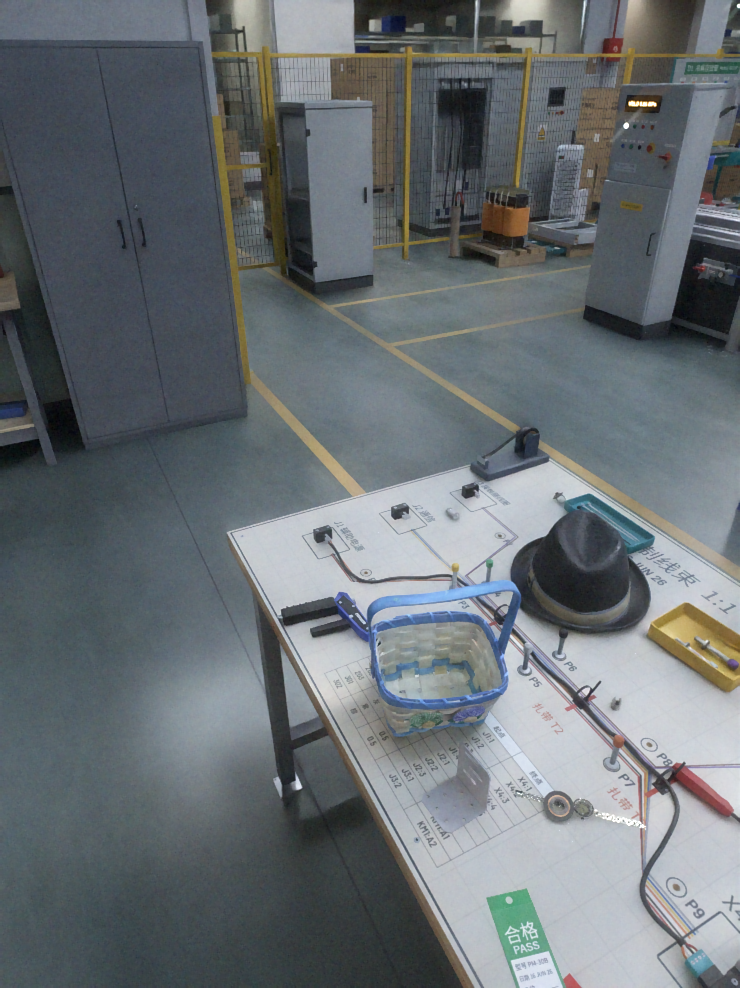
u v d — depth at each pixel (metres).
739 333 4.501
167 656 2.225
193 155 3.045
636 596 1.182
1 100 2.643
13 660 2.219
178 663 2.197
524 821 0.830
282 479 3.203
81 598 2.481
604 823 0.826
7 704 2.061
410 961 1.446
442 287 6.109
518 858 0.791
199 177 3.100
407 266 6.812
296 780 1.817
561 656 1.060
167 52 2.814
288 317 5.397
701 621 1.114
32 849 1.669
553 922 0.730
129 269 3.153
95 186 2.929
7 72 2.611
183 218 3.153
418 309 5.536
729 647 1.073
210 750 1.909
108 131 2.853
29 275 3.387
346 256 5.932
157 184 3.035
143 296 3.240
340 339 4.922
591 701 0.988
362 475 3.225
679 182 4.258
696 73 7.535
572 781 0.876
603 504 1.414
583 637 1.101
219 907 1.546
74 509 3.002
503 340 4.855
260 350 4.743
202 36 3.234
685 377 4.215
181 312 3.359
